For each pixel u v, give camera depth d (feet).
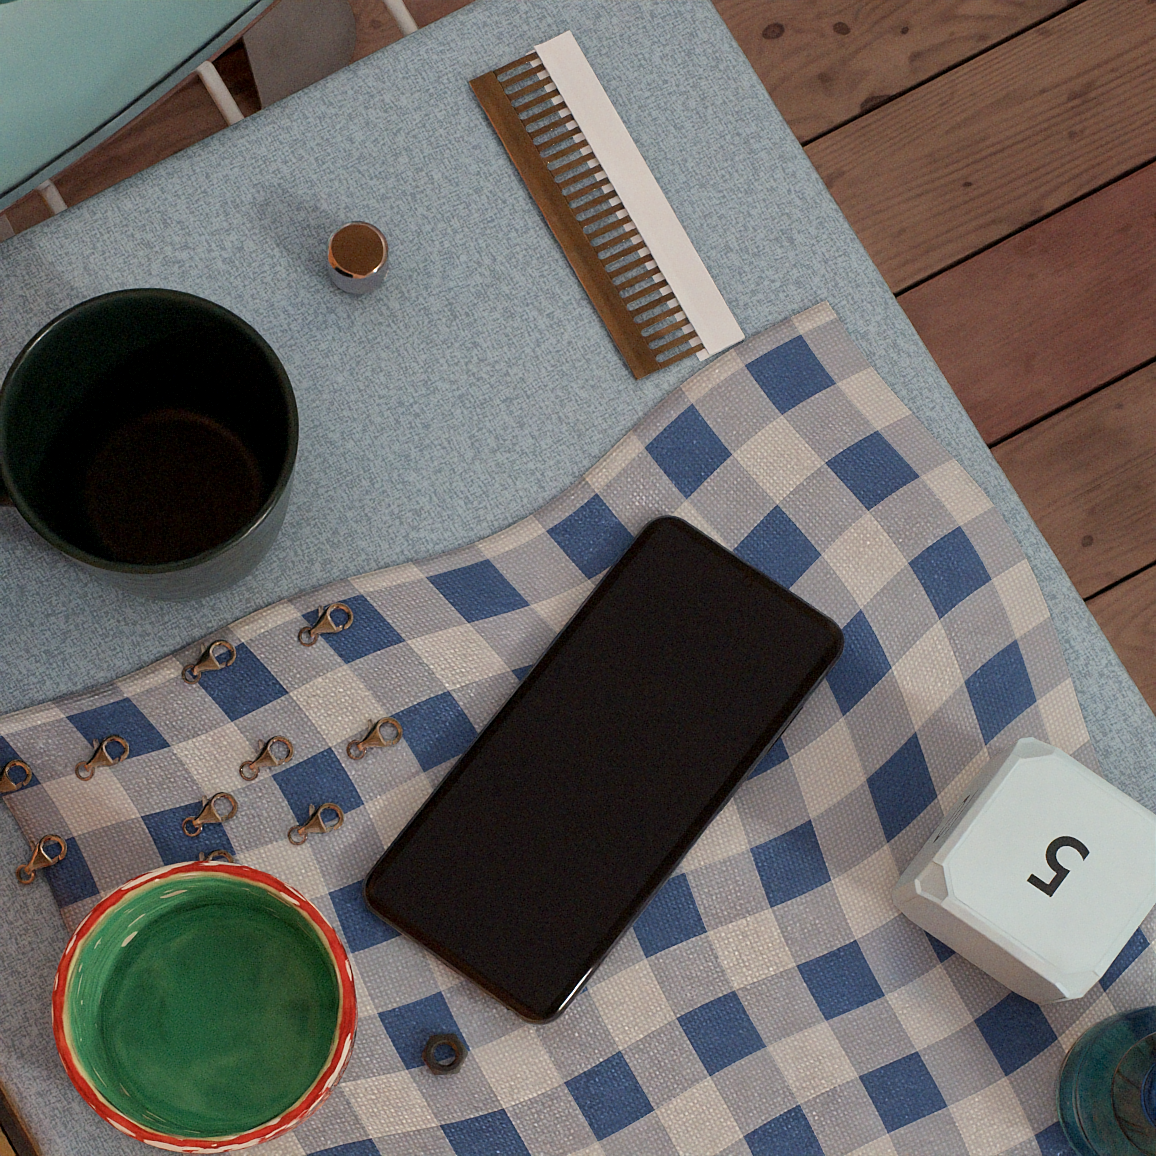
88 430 2.949
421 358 3.005
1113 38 6.076
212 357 2.832
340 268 2.935
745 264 3.020
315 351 3.005
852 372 2.999
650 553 2.944
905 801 2.939
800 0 6.084
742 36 6.073
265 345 2.692
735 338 3.000
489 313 3.012
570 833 2.889
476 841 2.893
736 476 2.984
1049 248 6.011
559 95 3.044
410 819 2.910
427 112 3.042
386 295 3.014
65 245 3.021
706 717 2.905
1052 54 6.070
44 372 2.752
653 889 2.874
